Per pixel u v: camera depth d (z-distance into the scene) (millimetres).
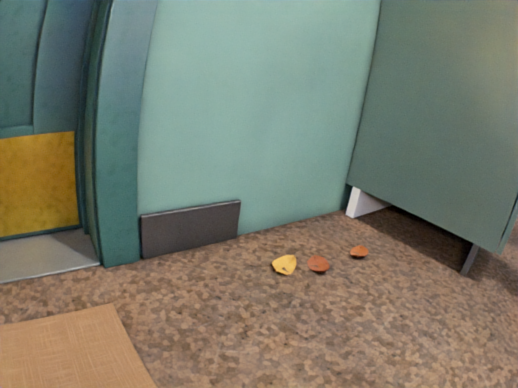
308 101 724
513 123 550
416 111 755
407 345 449
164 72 464
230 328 446
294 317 496
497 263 798
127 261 536
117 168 461
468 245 907
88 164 470
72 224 578
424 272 700
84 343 328
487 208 637
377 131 861
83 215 567
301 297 552
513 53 503
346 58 754
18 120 424
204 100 540
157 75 458
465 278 690
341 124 848
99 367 301
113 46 371
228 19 495
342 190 984
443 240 915
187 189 593
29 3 329
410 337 470
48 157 490
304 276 621
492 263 794
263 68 598
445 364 401
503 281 688
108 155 441
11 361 236
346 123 862
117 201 482
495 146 600
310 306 530
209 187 629
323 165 863
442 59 663
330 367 396
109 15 346
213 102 555
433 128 726
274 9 548
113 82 398
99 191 451
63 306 382
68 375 267
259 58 580
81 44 447
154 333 397
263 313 494
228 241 704
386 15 753
